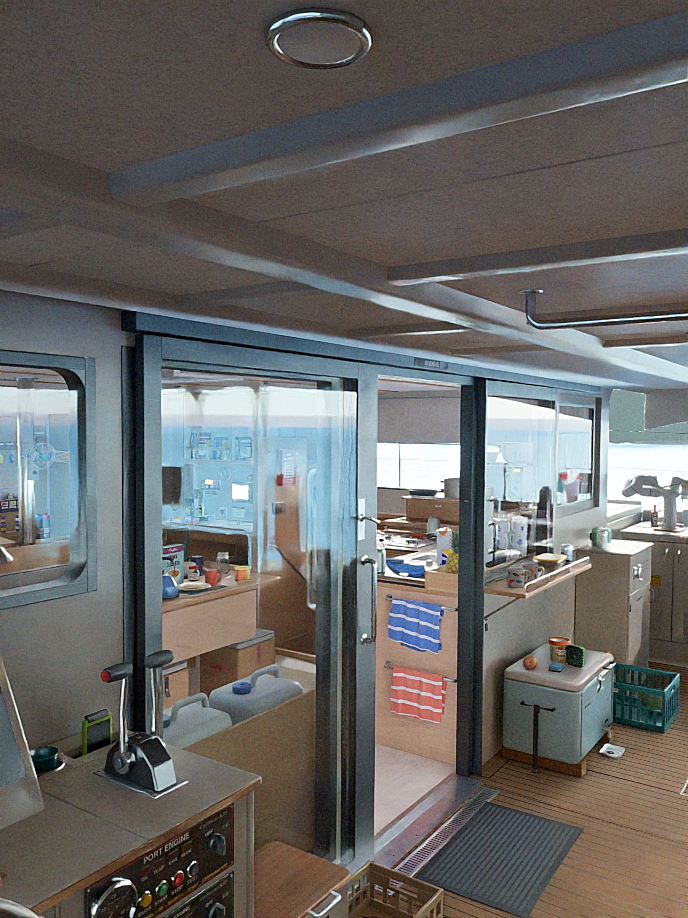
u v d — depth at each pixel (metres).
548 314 2.250
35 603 1.790
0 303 1.696
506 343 3.058
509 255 1.474
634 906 2.768
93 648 1.928
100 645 1.945
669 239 1.316
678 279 1.733
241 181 0.979
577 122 0.849
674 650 5.628
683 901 2.799
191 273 1.700
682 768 3.898
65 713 1.866
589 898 2.814
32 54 0.702
